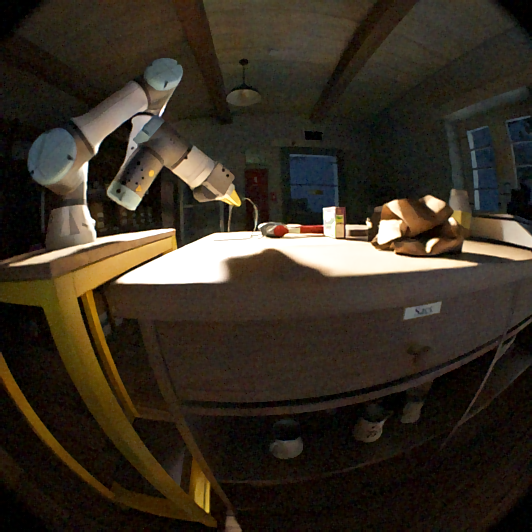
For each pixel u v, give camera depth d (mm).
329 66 1725
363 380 261
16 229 2741
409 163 2334
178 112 2723
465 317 255
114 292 188
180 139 324
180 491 264
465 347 271
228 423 516
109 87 1521
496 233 434
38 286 138
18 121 1004
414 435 377
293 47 1433
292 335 239
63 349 154
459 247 258
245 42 1341
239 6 832
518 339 524
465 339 266
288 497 438
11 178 2297
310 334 239
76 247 269
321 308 201
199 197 406
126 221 1783
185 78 1844
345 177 3349
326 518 367
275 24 1087
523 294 267
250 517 395
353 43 1198
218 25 1046
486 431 455
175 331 232
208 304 195
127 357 1388
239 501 421
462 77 952
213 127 3073
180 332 232
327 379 256
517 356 460
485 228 482
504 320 273
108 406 186
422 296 206
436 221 283
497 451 298
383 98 2246
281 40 1325
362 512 357
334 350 246
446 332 257
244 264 255
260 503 415
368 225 676
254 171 3242
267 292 195
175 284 190
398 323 245
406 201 293
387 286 201
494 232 442
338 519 351
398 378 267
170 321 229
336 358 249
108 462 502
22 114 970
